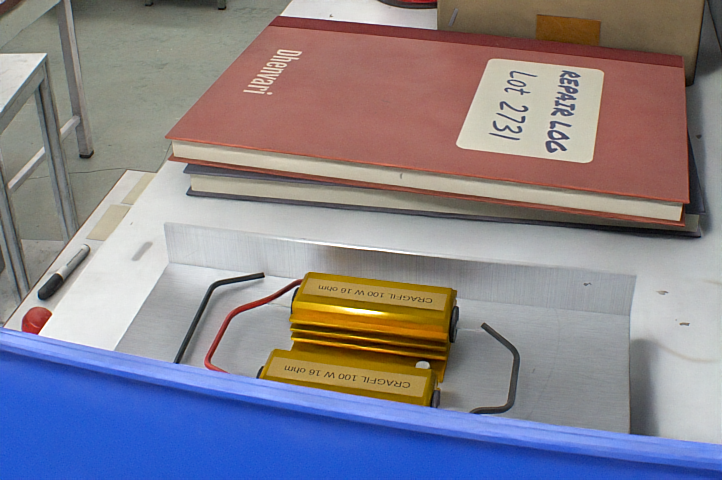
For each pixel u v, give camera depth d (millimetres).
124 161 3435
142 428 258
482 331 406
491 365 406
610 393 389
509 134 589
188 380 240
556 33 729
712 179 612
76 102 3344
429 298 407
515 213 570
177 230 459
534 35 734
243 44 4333
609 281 426
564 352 412
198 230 456
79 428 266
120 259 538
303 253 451
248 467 256
